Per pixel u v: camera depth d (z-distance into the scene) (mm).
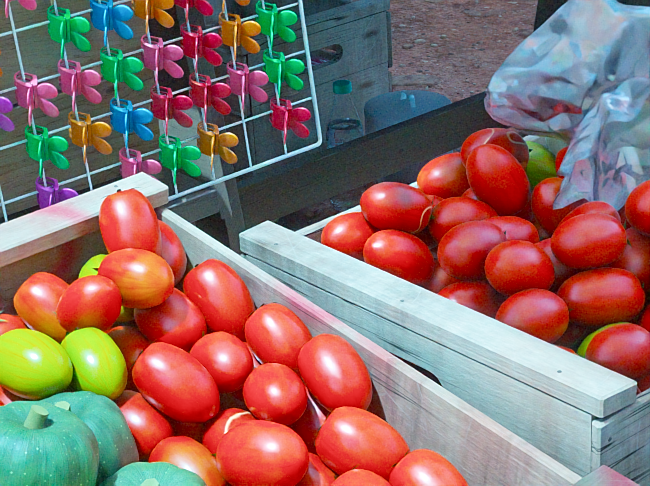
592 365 1305
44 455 1203
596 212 1529
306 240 1547
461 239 1456
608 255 1456
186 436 1420
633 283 1461
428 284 1564
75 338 1403
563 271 1490
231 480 1313
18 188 1687
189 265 1582
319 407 1414
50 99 1680
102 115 1682
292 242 1545
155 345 1393
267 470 1287
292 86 1806
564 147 1644
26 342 1371
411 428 1402
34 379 1358
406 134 2564
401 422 1410
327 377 1385
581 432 1289
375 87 3027
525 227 1541
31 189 1697
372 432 1318
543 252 1450
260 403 1371
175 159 1704
